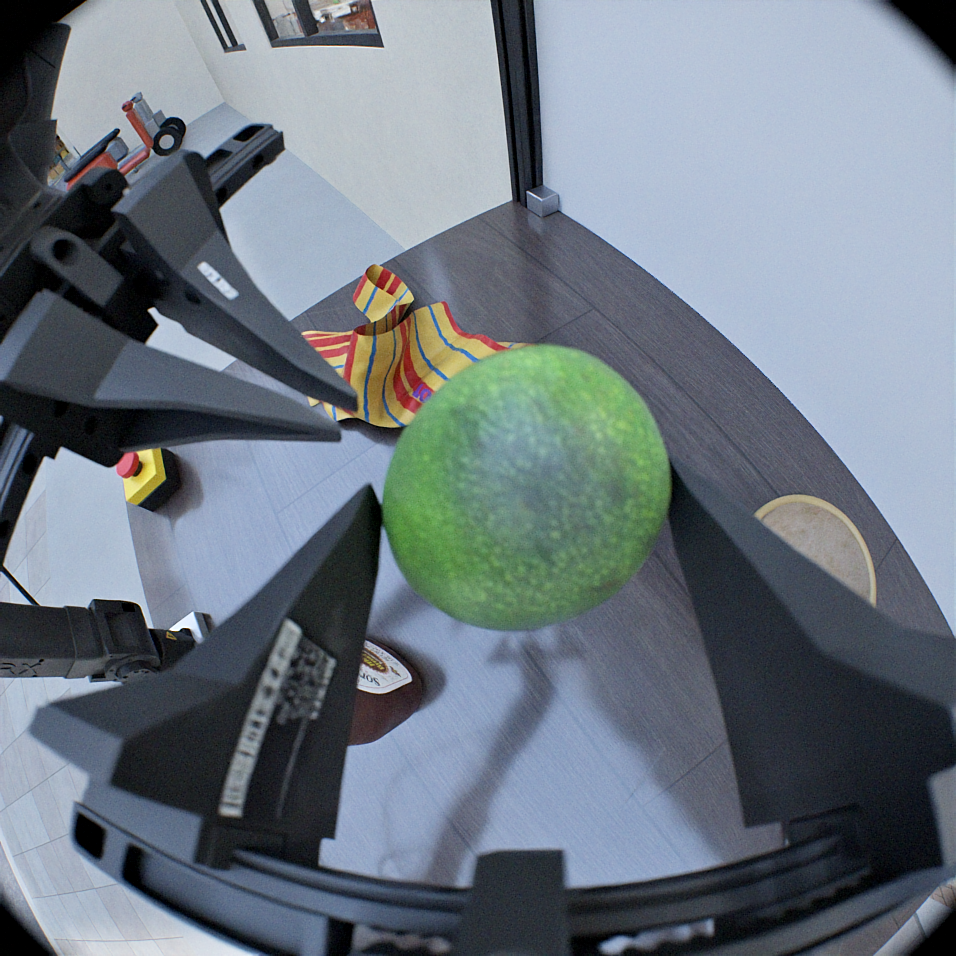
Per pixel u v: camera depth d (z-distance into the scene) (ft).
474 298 1.770
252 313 0.277
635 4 0.716
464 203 3.176
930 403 0.806
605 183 1.536
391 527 0.291
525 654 1.240
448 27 1.587
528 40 1.121
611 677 1.180
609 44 0.931
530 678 1.212
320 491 1.529
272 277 5.826
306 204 6.591
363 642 0.291
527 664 1.229
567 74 1.190
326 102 3.938
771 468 1.332
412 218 4.461
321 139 5.249
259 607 0.213
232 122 10.823
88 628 0.835
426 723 1.197
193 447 1.707
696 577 0.257
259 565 1.455
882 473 1.118
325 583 0.247
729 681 0.219
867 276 0.808
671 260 1.540
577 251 1.814
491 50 1.552
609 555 0.224
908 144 0.437
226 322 0.290
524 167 1.739
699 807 0.979
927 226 0.536
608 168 1.452
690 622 1.201
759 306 1.284
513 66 1.226
